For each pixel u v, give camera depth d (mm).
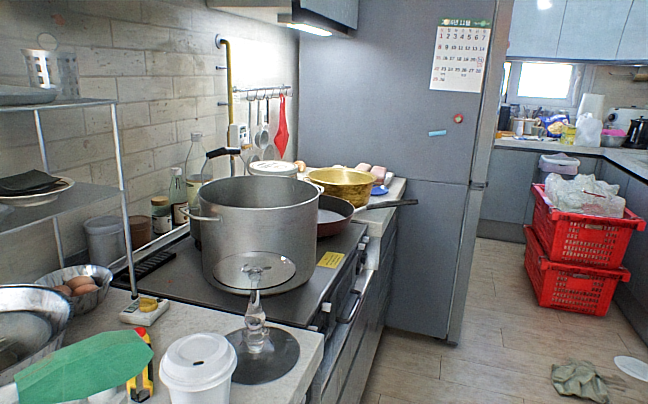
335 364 1024
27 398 302
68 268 847
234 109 1553
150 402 597
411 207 1985
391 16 1772
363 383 1546
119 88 1016
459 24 1705
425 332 2154
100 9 933
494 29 1685
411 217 1999
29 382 304
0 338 639
